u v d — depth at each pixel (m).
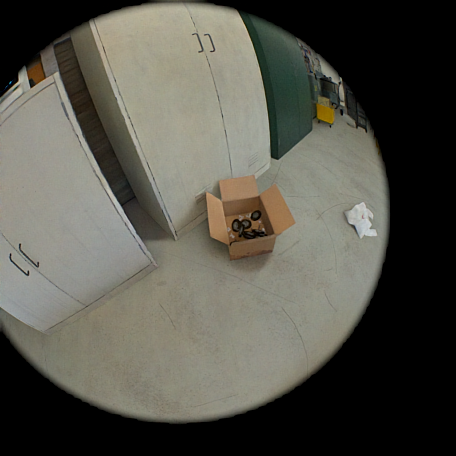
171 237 1.138
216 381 0.469
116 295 0.922
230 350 0.575
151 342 0.686
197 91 0.719
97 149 1.201
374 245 0.544
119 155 1.044
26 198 0.454
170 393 0.453
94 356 0.637
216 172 1.039
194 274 0.916
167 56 0.547
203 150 0.911
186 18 0.431
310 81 1.749
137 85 0.567
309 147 1.480
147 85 0.588
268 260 0.844
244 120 0.974
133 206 1.470
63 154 0.484
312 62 2.130
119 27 0.351
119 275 0.868
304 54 1.900
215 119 0.856
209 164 0.979
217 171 1.040
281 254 0.840
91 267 0.746
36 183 0.461
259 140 1.146
